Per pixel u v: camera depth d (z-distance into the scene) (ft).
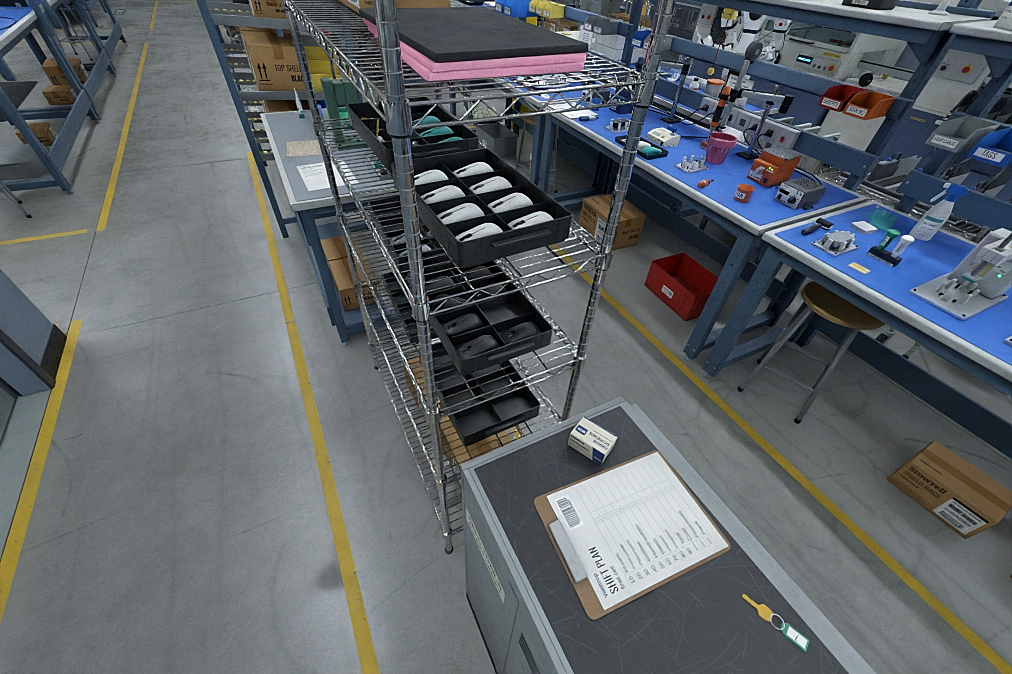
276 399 7.026
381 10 1.644
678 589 2.523
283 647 4.697
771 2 6.398
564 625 2.364
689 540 2.717
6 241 9.757
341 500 5.874
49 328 7.418
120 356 7.527
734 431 7.015
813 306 6.200
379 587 5.143
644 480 2.996
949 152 5.961
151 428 6.541
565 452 3.135
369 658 4.657
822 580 5.460
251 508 5.744
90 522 5.540
